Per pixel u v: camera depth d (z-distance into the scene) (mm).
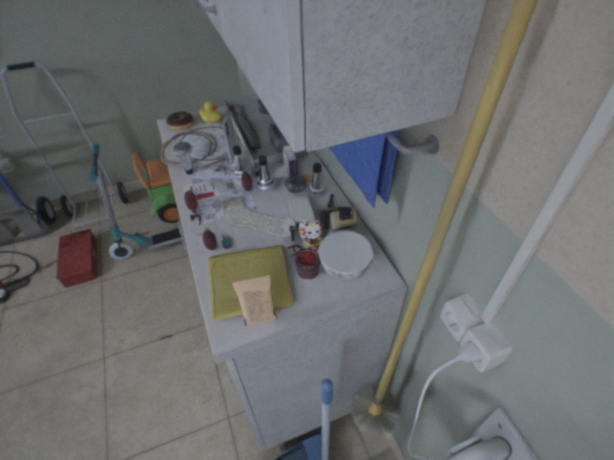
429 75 566
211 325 924
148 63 2149
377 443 1558
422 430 1192
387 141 794
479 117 527
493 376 757
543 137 501
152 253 2264
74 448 1566
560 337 570
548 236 538
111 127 2309
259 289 813
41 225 2438
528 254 566
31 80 1998
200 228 1144
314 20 451
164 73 2216
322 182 1204
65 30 1910
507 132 554
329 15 453
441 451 1101
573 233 500
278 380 1087
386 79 543
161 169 2313
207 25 2131
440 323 895
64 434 1602
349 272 948
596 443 563
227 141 1275
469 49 561
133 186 2624
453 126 659
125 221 2449
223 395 1699
